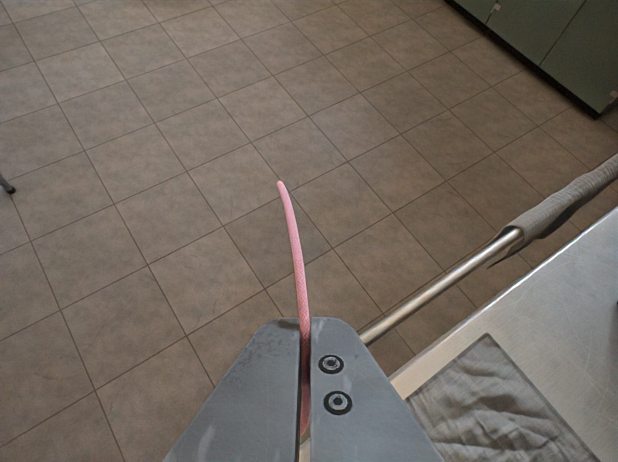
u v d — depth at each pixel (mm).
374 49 2059
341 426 109
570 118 1924
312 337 141
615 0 1596
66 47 1897
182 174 1611
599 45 1710
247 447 105
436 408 414
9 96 1732
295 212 1566
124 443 1159
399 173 1694
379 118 1835
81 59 1868
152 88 1818
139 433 1174
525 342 455
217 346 1305
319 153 1714
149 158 1635
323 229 1539
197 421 112
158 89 1817
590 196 689
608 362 452
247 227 1519
